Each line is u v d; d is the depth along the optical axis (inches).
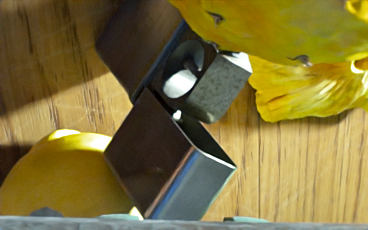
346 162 15.64
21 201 11.91
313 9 8.83
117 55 12.52
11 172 12.53
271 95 14.19
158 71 11.77
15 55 12.71
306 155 15.27
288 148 15.08
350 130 15.37
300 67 13.82
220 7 9.37
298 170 15.35
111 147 11.81
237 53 11.28
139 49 12.18
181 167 10.69
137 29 12.39
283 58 9.67
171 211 10.82
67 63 13.04
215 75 11.13
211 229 2.06
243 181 15.04
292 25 9.03
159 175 10.90
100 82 13.36
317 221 15.99
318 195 15.74
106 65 12.70
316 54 9.45
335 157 15.51
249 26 9.40
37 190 11.87
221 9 9.38
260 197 15.31
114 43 12.68
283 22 9.05
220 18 9.47
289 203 15.59
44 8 12.57
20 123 13.19
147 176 11.06
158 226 2.07
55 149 12.32
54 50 12.89
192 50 11.73
